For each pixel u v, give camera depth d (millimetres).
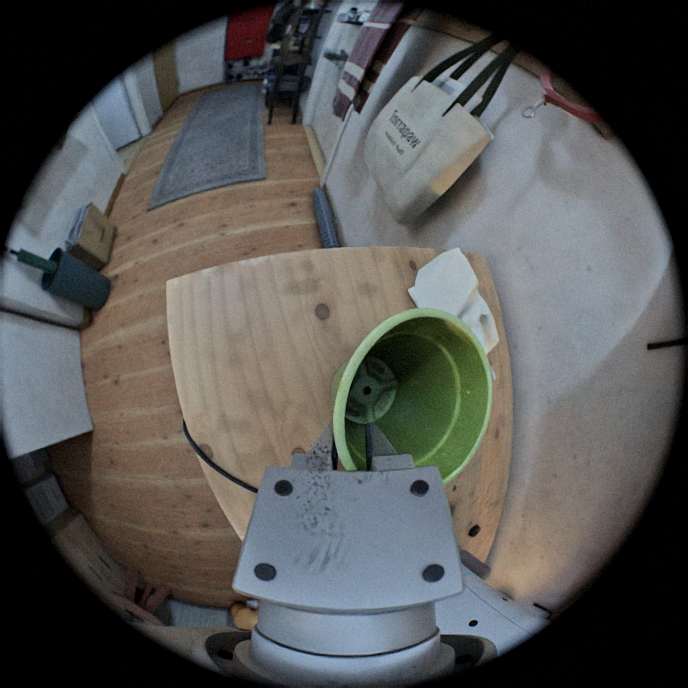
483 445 262
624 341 82
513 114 95
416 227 475
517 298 272
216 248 860
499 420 276
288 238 960
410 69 169
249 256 903
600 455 102
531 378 265
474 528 248
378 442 98
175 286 172
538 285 224
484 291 285
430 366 168
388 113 253
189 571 560
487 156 205
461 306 212
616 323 95
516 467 287
